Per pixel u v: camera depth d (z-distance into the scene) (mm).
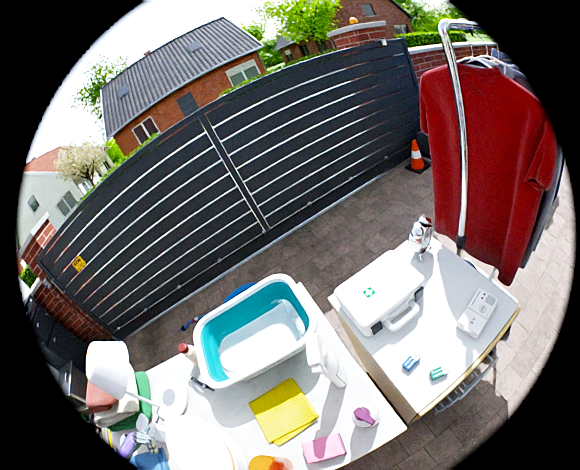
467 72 406
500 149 456
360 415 376
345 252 1987
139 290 2030
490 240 682
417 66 2196
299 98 1816
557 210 1239
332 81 1833
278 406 578
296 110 1861
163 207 1801
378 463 810
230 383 567
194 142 1670
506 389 760
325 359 471
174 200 1817
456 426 780
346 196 2503
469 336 501
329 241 2144
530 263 1163
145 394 700
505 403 705
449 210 833
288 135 1948
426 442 795
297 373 651
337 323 1568
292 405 569
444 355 502
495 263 717
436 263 706
